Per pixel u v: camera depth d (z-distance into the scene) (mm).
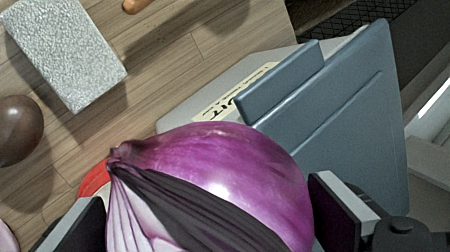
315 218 101
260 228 76
